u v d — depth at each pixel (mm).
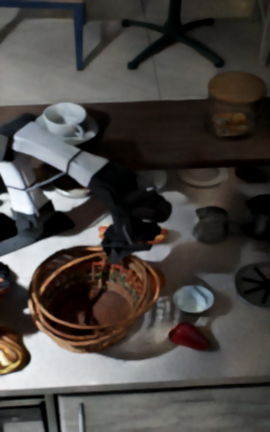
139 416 2195
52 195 2401
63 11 4361
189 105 2358
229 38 4249
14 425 2295
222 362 2069
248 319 2150
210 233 2261
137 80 4034
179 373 2047
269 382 2097
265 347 2098
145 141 2265
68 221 2328
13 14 4336
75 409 2130
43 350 2080
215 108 2352
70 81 4020
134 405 2135
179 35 4117
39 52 4150
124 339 2104
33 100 3932
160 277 2146
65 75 4046
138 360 2067
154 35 4252
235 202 2398
